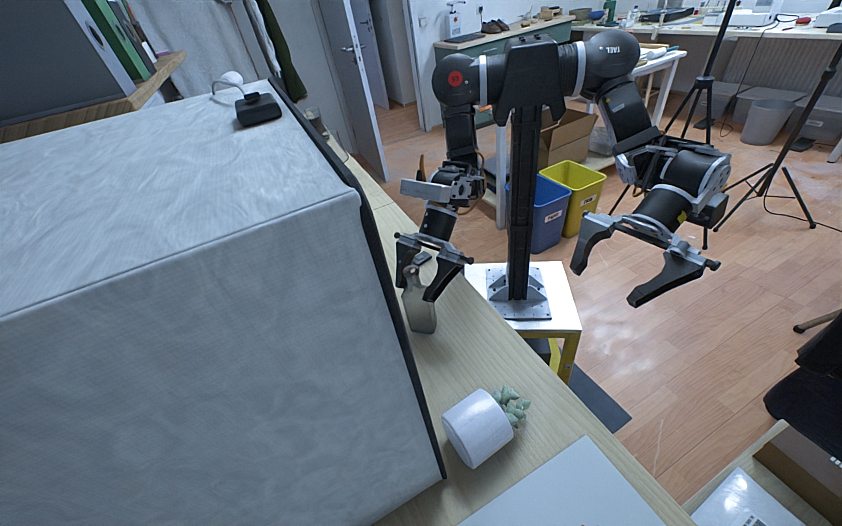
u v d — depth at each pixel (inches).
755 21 94.22
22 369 5.64
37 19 16.32
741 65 116.99
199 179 8.55
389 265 31.61
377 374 10.20
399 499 16.38
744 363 52.38
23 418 6.08
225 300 6.65
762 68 112.47
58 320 5.49
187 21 66.64
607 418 49.03
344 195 6.70
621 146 25.60
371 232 7.20
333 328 8.37
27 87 17.32
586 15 146.64
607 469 16.75
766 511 34.64
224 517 10.54
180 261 5.87
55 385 6.02
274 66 74.69
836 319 18.93
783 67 108.08
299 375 8.70
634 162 22.56
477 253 81.98
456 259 20.88
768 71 111.38
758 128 98.69
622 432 47.50
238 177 8.27
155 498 8.70
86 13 18.48
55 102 18.05
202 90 73.34
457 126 28.66
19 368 5.61
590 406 50.62
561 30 135.37
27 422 6.15
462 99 27.85
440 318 25.82
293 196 7.00
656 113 92.20
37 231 7.54
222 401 7.99
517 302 44.00
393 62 176.74
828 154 92.46
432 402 20.81
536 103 27.46
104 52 18.66
